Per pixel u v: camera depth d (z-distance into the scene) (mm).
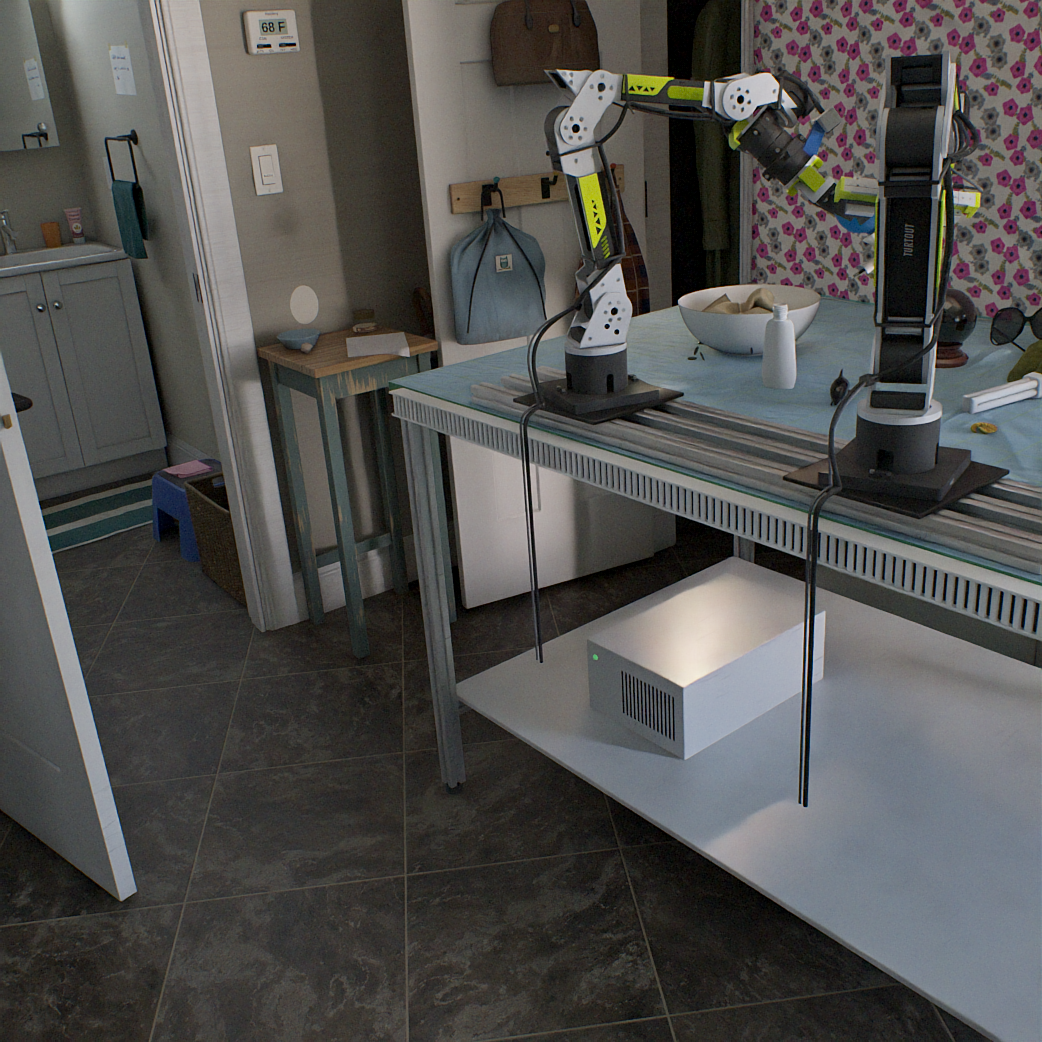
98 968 1944
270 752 2528
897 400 1273
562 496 3097
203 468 3711
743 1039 1715
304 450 3001
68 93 4223
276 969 1914
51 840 2222
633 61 2780
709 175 3035
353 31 2766
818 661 2201
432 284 2747
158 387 4351
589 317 1675
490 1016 1789
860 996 1777
